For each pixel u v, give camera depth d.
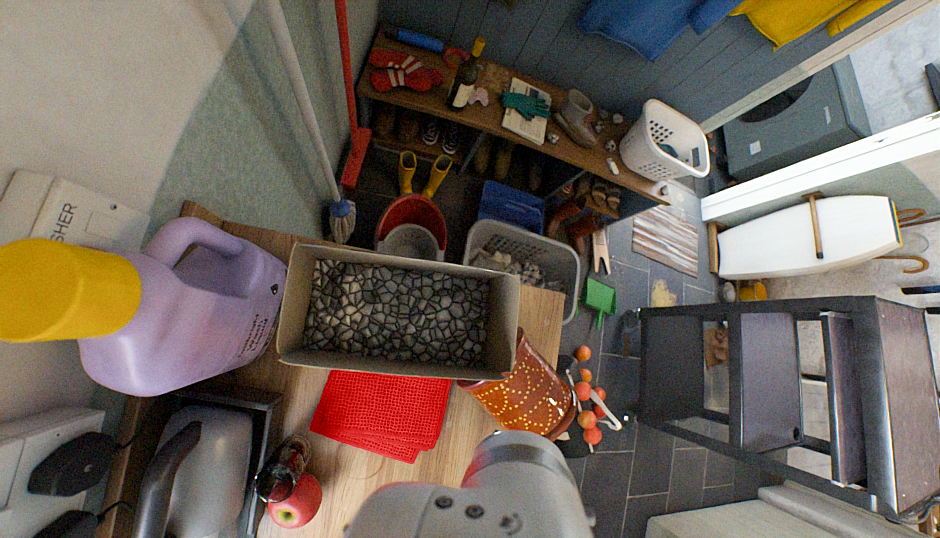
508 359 0.236
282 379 0.384
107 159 0.210
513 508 0.110
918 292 1.240
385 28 0.953
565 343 1.539
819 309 0.773
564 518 0.105
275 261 0.346
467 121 1.040
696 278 1.918
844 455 0.672
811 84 1.599
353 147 0.976
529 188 1.578
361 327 0.281
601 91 1.150
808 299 0.803
